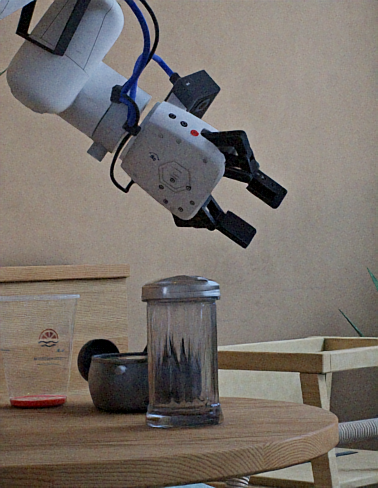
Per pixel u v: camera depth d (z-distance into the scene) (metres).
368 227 3.399
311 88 3.259
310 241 3.241
